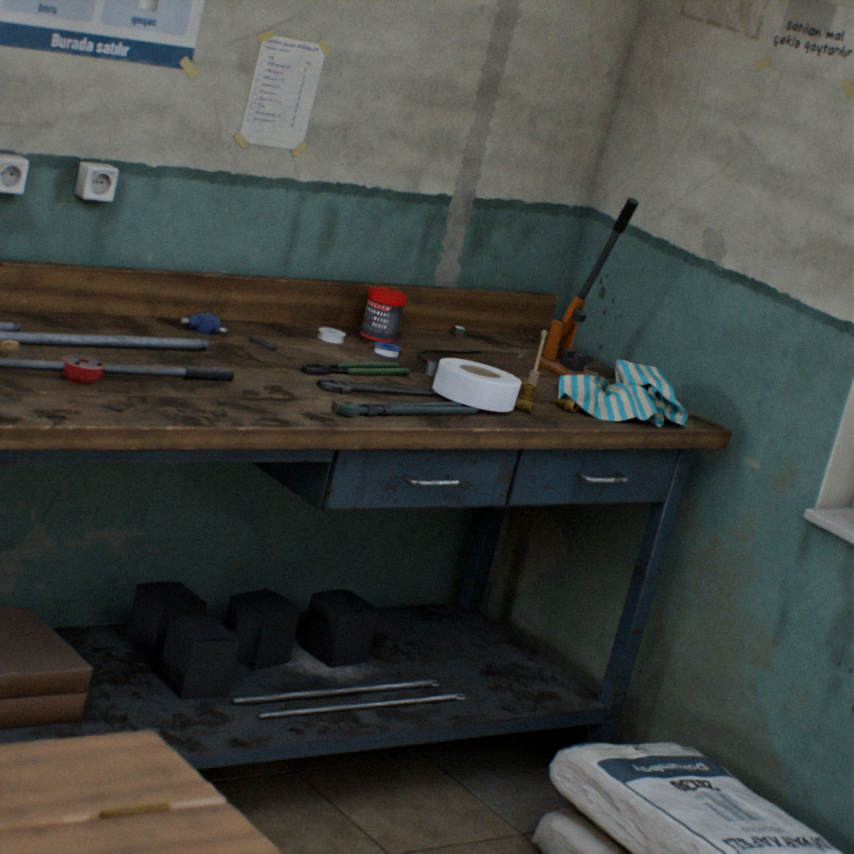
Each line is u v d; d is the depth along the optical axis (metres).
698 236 4.289
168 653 3.901
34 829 1.879
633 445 3.983
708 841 3.719
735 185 4.210
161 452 3.388
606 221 4.504
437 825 4.098
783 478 4.104
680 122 4.332
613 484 4.048
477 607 4.658
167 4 3.755
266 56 3.918
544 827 4.029
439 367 3.868
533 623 4.680
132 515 4.117
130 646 4.033
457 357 4.191
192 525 4.215
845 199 3.987
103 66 3.725
